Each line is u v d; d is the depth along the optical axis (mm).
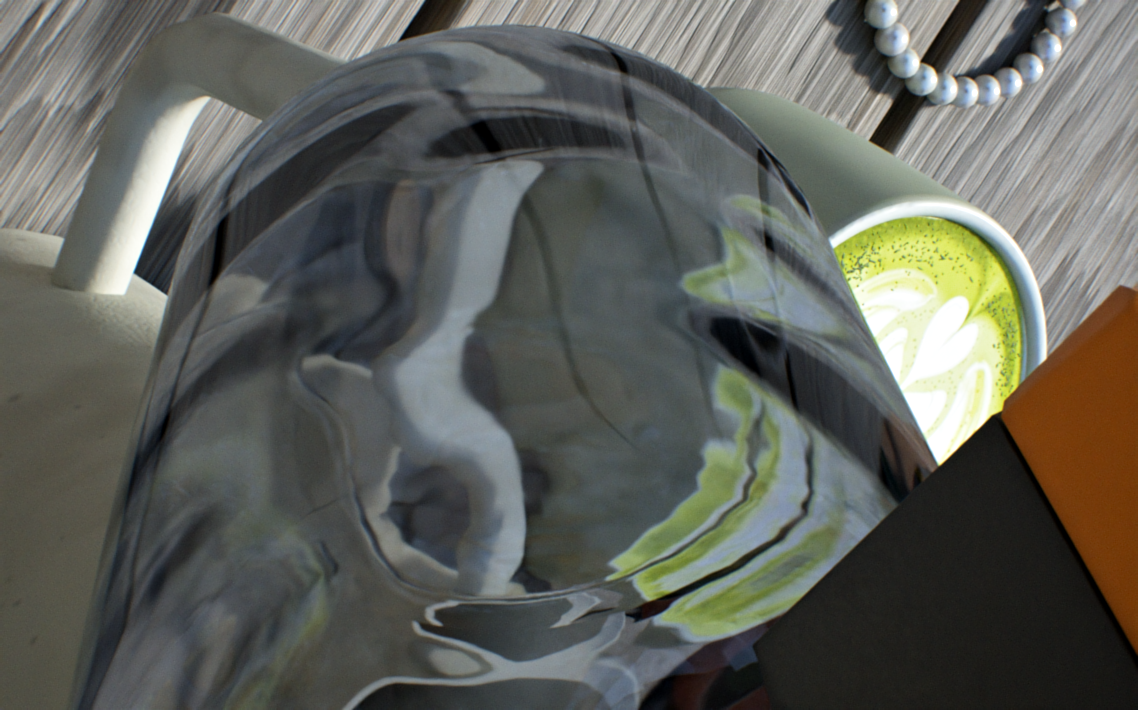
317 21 390
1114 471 54
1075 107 508
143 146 324
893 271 395
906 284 397
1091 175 519
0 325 321
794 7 451
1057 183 513
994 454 59
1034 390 59
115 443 283
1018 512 57
